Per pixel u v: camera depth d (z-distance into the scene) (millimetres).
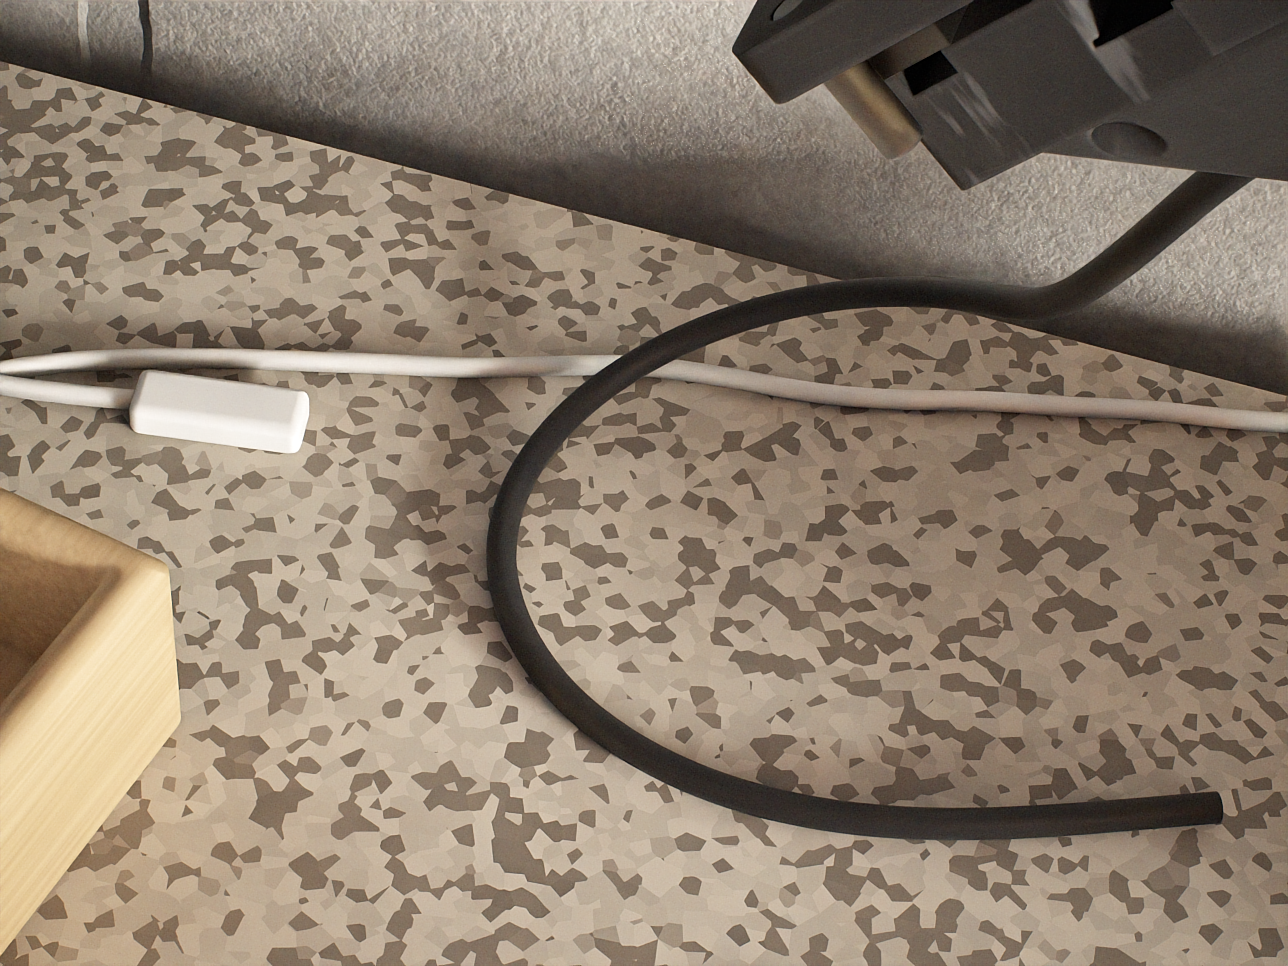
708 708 463
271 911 432
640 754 450
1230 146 317
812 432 504
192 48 577
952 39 293
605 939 433
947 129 310
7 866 411
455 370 504
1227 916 443
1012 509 496
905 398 507
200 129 545
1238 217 529
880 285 479
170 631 433
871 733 462
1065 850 449
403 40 559
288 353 503
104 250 522
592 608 475
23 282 515
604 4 537
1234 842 452
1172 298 548
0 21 587
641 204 572
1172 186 529
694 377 508
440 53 558
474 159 576
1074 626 479
